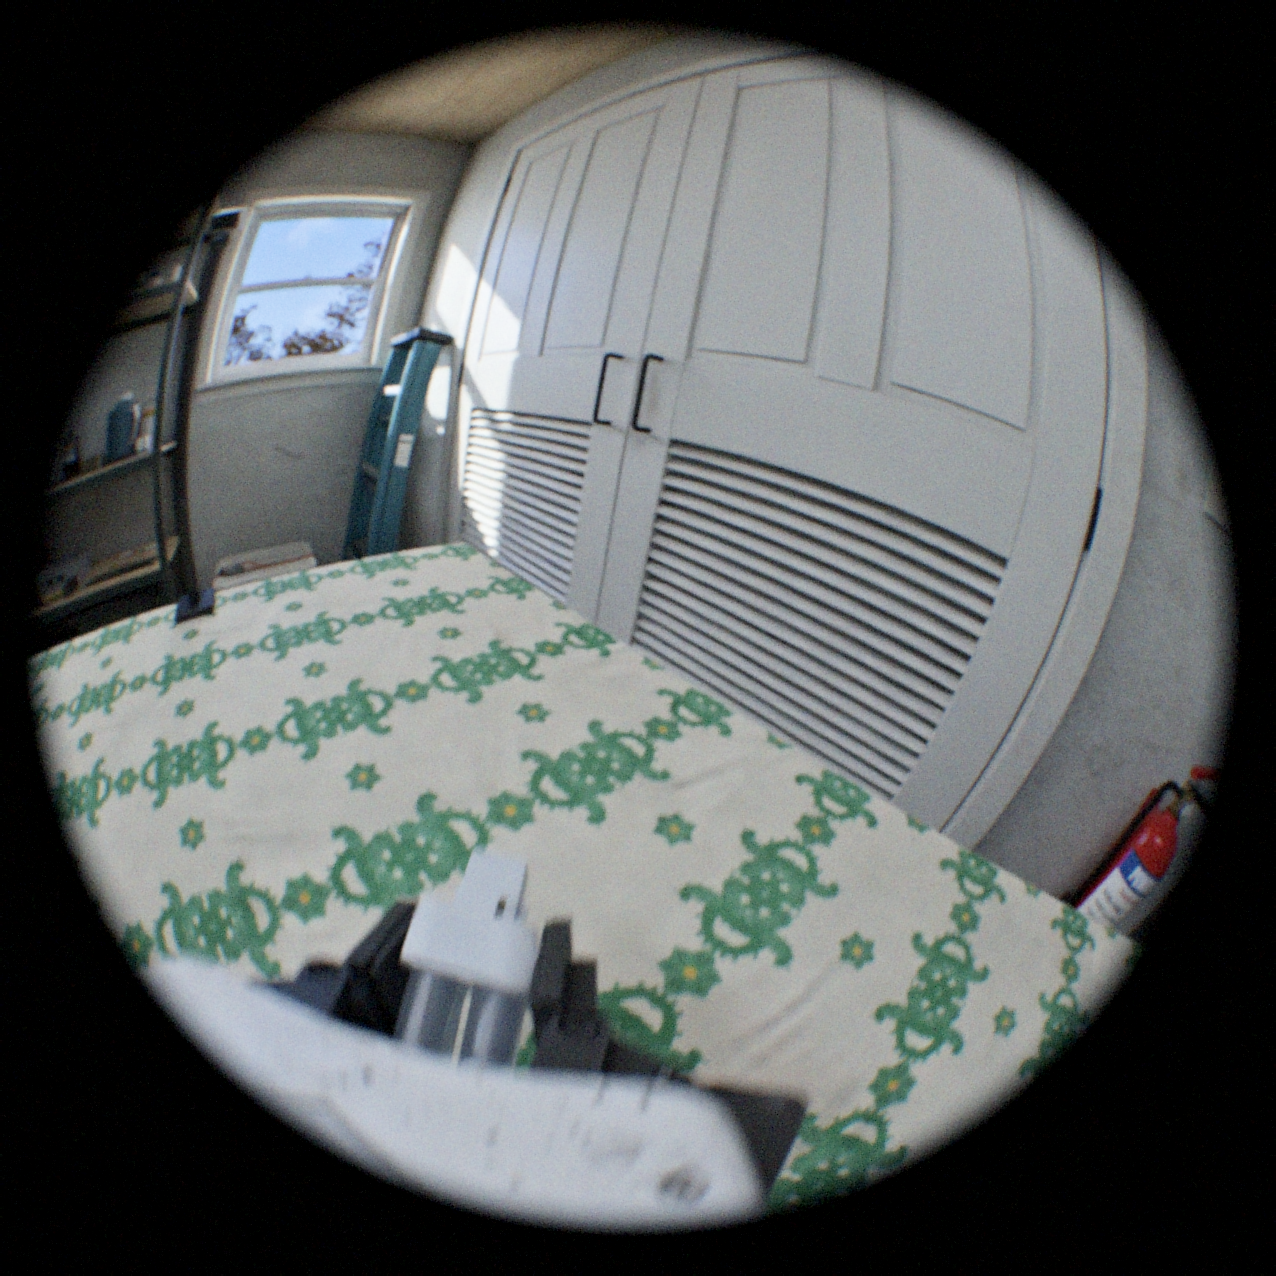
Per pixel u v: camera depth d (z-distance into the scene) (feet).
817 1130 0.271
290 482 4.969
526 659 1.371
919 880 0.772
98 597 2.118
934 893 0.732
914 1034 0.414
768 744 1.192
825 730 2.370
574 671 1.361
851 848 0.870
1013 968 0.476
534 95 2.304
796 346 1.958
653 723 1.203
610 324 2.792
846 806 0.996
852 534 2.108
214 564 4.429
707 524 2.674
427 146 3.109
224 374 3.468
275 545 5.165
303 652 1.142
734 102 1.356
